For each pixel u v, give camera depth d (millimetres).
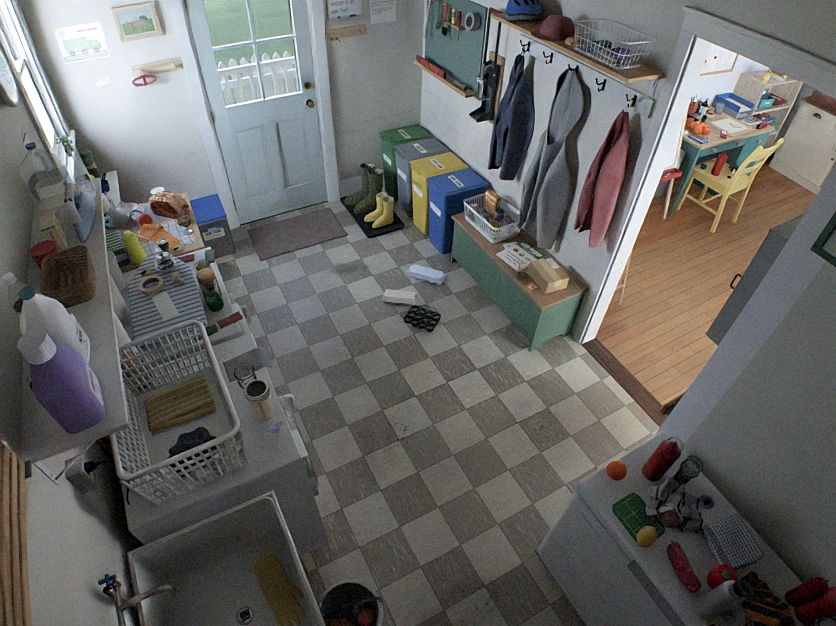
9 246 1520
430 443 2849
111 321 1477
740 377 1668
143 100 3184
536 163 3004
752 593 1297
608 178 2544
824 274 1301
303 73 3621
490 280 3507
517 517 2562
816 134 4860
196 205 3767
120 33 2834
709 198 4494
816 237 1289
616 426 2969
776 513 1690
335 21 3473
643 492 1799
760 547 1581
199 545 1715
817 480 1504
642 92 2307
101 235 1773
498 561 2402
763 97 4786
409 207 4295
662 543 1666
